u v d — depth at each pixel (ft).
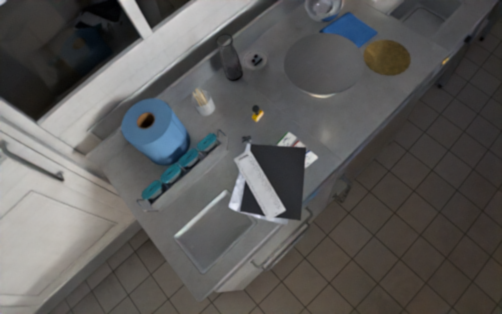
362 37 4.236
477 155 6.233
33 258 4.801
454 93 6.899
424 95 6.995
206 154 3.870
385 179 6.352
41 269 5.145
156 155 3.594
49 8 3.251
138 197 3.785
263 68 4.301
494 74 6.938
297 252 6.036
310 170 3.590
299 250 6.046
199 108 4.189
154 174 3.881
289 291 5.768
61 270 5.619
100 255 6.211
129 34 5.353
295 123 3.872
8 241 4.150
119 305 6.111
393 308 5.362
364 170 6.500
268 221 3.422
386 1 4.492
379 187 6.305
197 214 3.526
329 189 4.325
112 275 6.390
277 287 5.830
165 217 3.625
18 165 3.474
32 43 3.437
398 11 4.572
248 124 3.970
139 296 6.132
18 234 4.217
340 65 3.649
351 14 4.418
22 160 3.285
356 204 6.238
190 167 3.614
